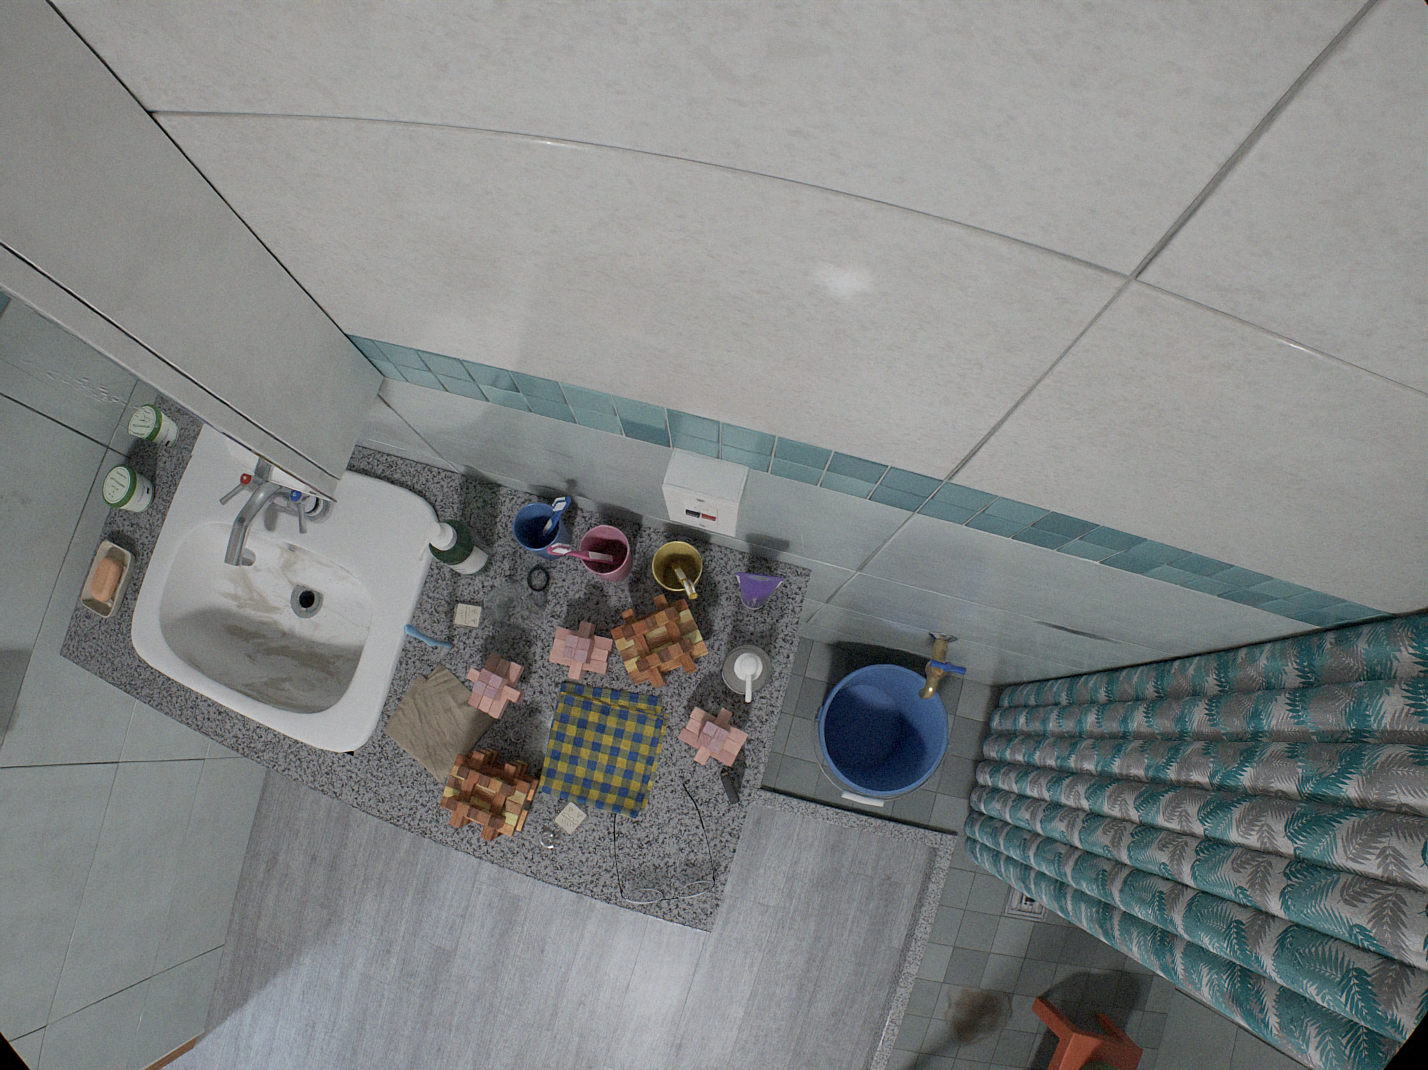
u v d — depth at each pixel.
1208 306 0.284
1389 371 0.267
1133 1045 1.308
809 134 0.273
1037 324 0.345
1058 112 0.221
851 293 0.373
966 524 0.665
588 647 0.931
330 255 0.484
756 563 1.034
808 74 0.242
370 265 0.486
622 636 0.930
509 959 1.633
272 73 0.297
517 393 0.669
